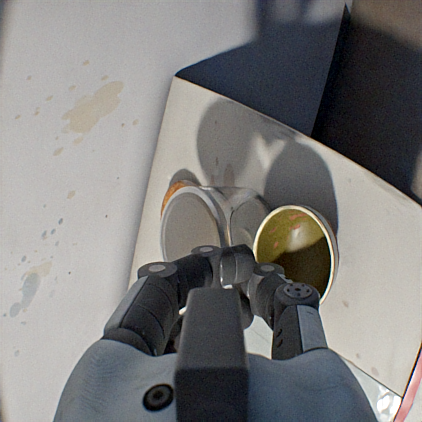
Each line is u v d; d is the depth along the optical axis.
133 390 0.071
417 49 0.843
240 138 0.390
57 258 0.418
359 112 1.035
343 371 0.080
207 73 0.532
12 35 0.250
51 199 0.377
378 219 0.289
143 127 0.465
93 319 0.526
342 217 0.314
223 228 0.260
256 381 0.069
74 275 0.456
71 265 0.444
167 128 0.471
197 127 0.434
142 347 0.102
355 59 1.021
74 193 0.405
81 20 0.315
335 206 0.319
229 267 0.189
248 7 0.546
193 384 0.050
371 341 0.295
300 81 0.846
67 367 0.508
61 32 0.300
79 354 0.524
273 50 0.673
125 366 0.080
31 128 0.318
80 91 0.355
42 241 0.386
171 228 0.295
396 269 0.277
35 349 0.430
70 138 0.370
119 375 0.077
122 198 0.485
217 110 0.410
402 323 0.272
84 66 0.346
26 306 0.393
